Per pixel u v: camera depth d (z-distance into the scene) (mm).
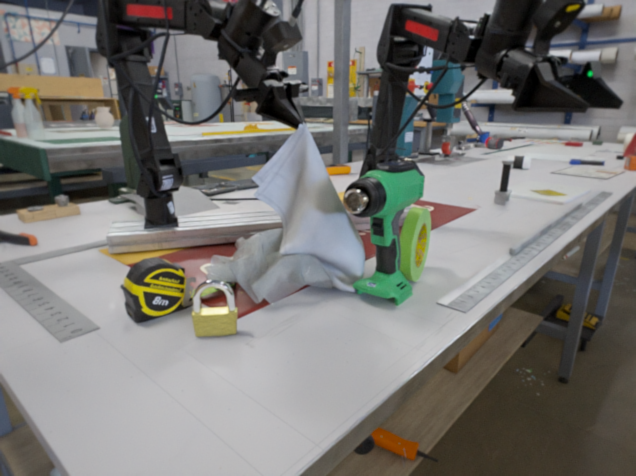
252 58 682
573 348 1817
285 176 723
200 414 441
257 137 3202
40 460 1134
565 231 1069
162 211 917
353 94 6870
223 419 435
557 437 1580
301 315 645
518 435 1586
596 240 1664
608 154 2677
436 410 1324
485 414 1689
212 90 8647
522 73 543
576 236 1046
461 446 1532
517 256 889
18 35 8343
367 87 6626
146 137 863
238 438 410
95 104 8088
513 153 2697
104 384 487
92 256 877
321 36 7037
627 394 1819
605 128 4766
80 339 576
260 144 3223
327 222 684
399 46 890
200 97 8625
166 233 905
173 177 898
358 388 483
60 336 578
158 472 373
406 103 2284
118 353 545
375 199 576
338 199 705
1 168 5171
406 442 1156
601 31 4594
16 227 1066
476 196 1469
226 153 3030
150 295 611
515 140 3614
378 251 681
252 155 3100
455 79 2096
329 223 685
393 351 555
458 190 1566
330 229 686
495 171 2000
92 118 6670
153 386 483
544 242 979
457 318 641
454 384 1446
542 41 581
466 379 1473
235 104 8908
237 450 397
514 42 610
